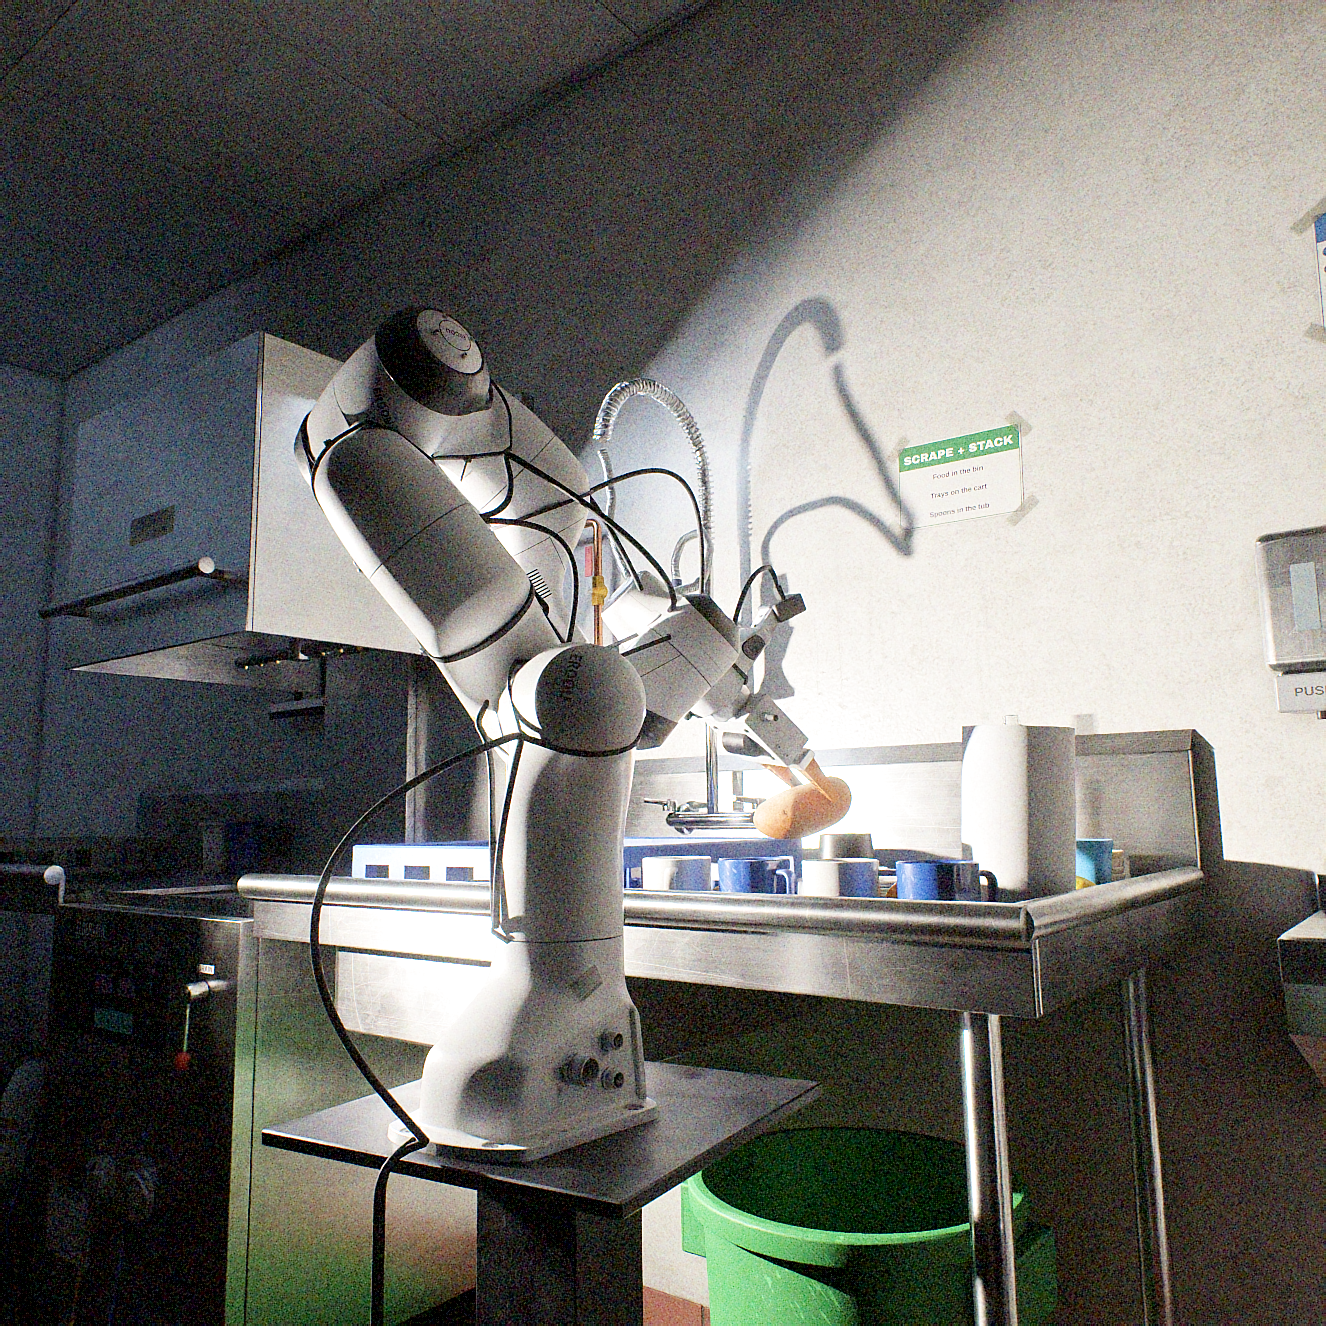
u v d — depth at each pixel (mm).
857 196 1951
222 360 1847
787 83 2077
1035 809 1150
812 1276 1098
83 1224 1860
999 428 1736
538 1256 835
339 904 1527
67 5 2205
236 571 1747
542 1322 826
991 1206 972
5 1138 2314
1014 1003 926
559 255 2430
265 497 1760
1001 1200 973
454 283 2656
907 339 1858
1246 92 1556
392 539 873
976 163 1811
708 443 2107
